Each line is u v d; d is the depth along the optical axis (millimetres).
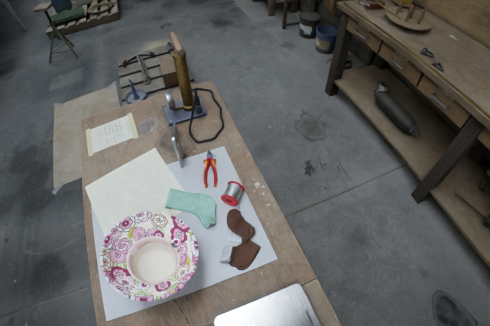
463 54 1576
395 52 1695
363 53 2939
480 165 1896
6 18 4198
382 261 1684
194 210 928
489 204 1689
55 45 3461
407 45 1604
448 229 1794
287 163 2168
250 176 1014
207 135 1135
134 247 789
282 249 849
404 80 2518
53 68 3094
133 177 1010
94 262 815
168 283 714
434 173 1697
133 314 725
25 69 3124
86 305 1518
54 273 1628
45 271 1633
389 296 1546
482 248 1503
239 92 2682
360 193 1997
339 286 1603
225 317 702
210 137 1128
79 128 2426
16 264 1652
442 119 2238
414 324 1436
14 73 3082
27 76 3022
